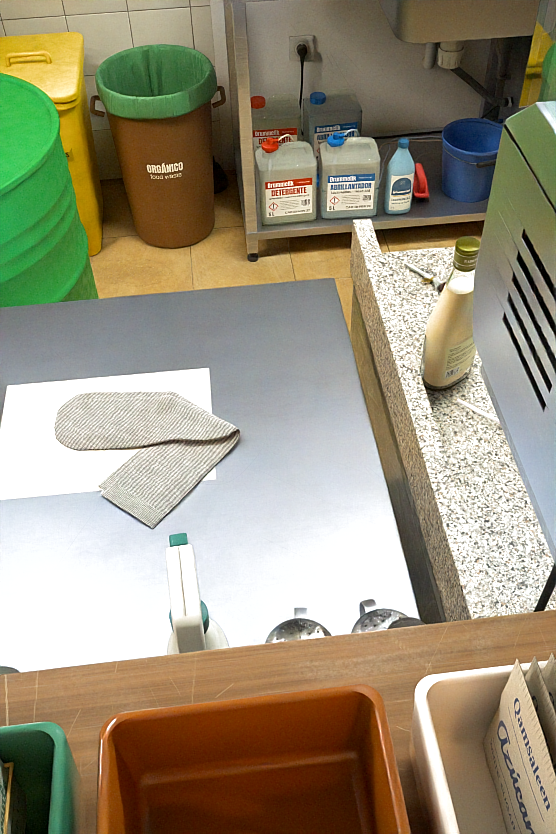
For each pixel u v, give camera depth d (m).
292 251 2.829
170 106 2.432
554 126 0.530
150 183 2.647
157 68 2.672
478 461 1.112
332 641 0.334
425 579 1.079
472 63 2.975
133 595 0.988
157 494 1.078
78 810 0.275
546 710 0.245
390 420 1.207
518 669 0.251
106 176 3.138
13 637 0.955
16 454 1.137
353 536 1.037
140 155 2.573
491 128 2.766
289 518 1.057
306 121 2.866
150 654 0.937
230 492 1.086
